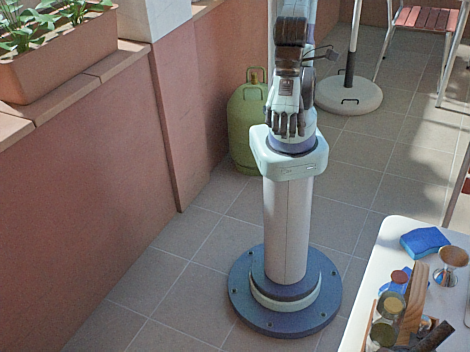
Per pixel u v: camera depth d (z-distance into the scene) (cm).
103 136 164.4
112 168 174.0
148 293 193.3
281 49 105.3
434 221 219.9
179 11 182.1
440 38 386.5
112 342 176.0
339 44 384.8
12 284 143.1
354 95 298.9
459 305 98.3
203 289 193.8
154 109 189.3
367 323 95.7
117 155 174.7
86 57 153.9
